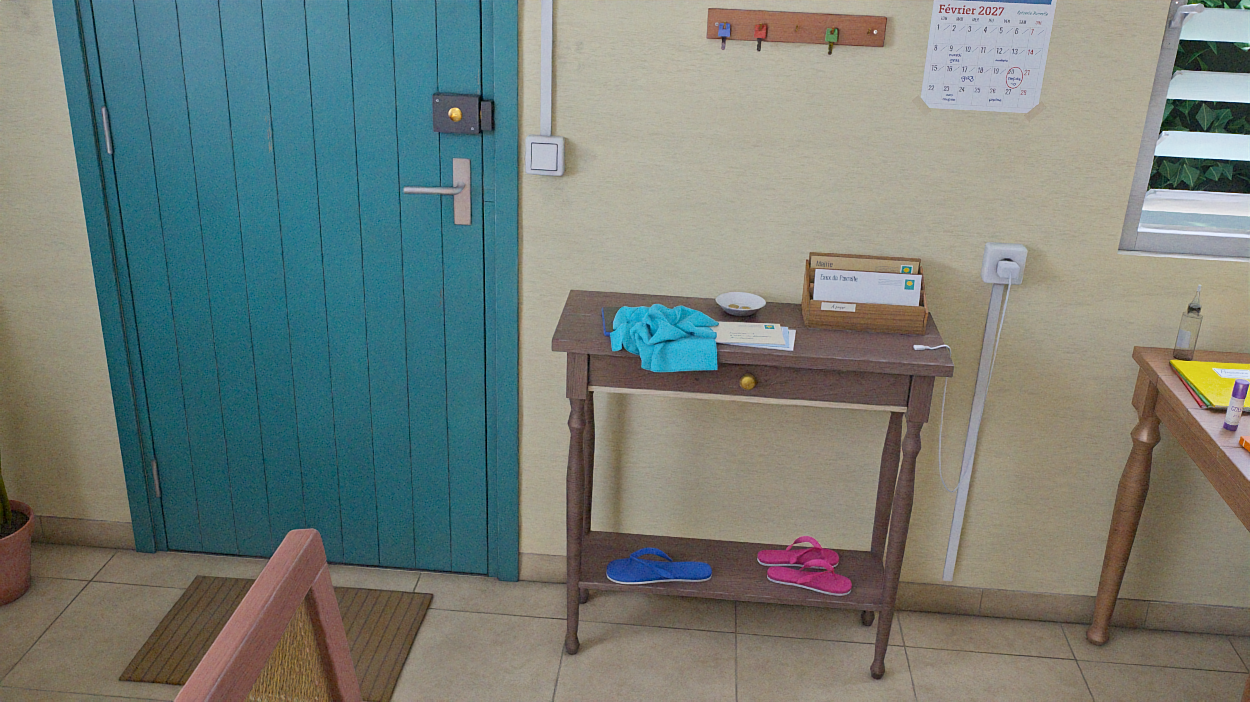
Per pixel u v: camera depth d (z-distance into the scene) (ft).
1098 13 7.472
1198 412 7.242
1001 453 8.752
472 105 7.950
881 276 7.859
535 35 7.823
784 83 7.811
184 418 9.224
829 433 8.805
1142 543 8.952
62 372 9.151
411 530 9.460
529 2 7.741
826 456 8.883
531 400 8.905
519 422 8.988
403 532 9.474
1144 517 8.863
